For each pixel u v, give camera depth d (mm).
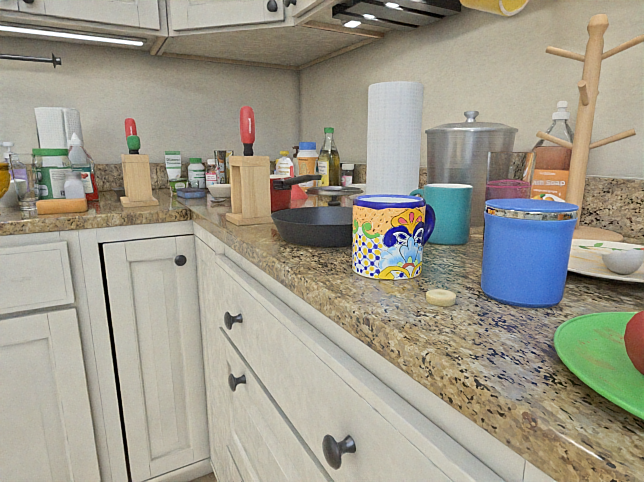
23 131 1390
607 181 754
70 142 1201
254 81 1742
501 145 792
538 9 852
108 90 1488
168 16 1264
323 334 481
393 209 471
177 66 1584
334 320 442
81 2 1137
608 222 760
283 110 1830
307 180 897
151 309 1094
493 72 962
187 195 1298
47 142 1221
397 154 780
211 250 950
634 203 720
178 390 1180
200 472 1344
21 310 930
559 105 773
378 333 371
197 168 1606
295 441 545
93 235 989
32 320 944
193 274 1131
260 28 1194
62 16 1123
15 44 1336
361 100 1437
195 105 1644
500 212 401
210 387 1180
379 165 796
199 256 1088
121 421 1438
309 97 1770
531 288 398
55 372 990
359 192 1088
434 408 323
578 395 262
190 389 1192
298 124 1879
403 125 768
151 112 1571
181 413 1199
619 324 342
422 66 1161
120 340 1069
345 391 404
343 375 407
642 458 208
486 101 987
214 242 908
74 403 1023
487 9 671
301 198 1287
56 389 1002
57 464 1036
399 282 484
